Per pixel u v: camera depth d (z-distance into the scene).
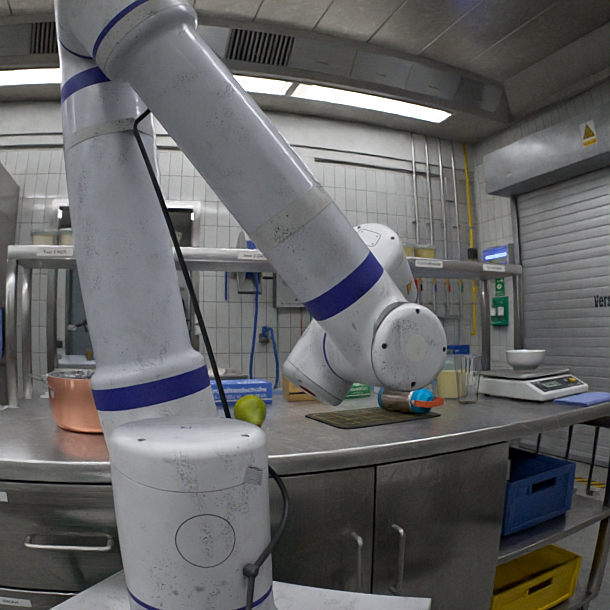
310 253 0.507
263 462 0.440
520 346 1.764
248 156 0.482
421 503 0.963
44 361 3.420
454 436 0.988
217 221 3.960
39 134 3.431
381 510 0.931
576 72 3.222
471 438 1.003
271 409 1.377
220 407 1.401
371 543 0.920
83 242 0.551
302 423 1.167
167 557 0.375
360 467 0.924
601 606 1.351
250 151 0.482
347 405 1.439
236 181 0.490
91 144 0.540
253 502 0.417
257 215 0.501
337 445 0.933
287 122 4.148
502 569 1.524
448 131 4.510
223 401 0.548
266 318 4.059
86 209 0.545
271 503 0.856
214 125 0.473
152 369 0.544
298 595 0.601
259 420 1.079
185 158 3.890
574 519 1.219
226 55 3.240
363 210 4.412
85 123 0.540
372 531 0.922
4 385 3.030
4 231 3.026
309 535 0.877
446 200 4.721
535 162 3.527
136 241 0.556
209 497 0.386
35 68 2.871
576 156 3.100
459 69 3.716
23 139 3.380
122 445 0.397
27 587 0.680
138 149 0.568
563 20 2.742
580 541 1.984
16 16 2.511
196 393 0.577
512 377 1.385
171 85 0.461
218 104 0.470
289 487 0.870
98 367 0.568
